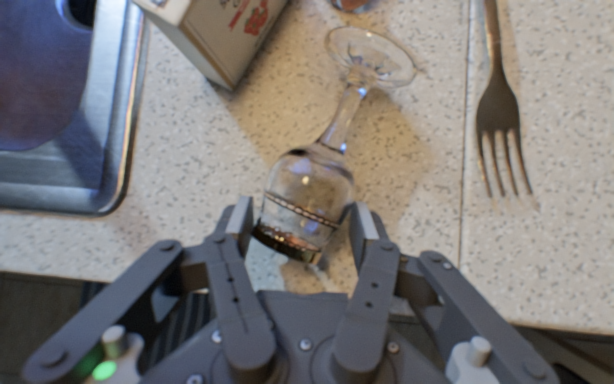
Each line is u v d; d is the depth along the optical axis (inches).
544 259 6.92
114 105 8.04
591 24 7.27
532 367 3.34
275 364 3.24
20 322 45.94
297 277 7.36
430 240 7.17
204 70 7.37
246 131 7.80
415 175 7.33
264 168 7.67
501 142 7.14
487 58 7.42
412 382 3.21
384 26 7.72
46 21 17.22
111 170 7.86
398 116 7.49
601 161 6.99
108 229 7.89
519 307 6.87
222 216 6.05
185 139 7.92
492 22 6.85
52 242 8.00
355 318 3.49
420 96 7.48
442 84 7.46
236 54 7.16
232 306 3.62
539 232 6.97
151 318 4.25
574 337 34.23
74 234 7.96
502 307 6.90
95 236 7.91
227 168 7.75
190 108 7.98
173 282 4.83
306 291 7.32
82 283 45.62
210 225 7.66
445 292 4.38
